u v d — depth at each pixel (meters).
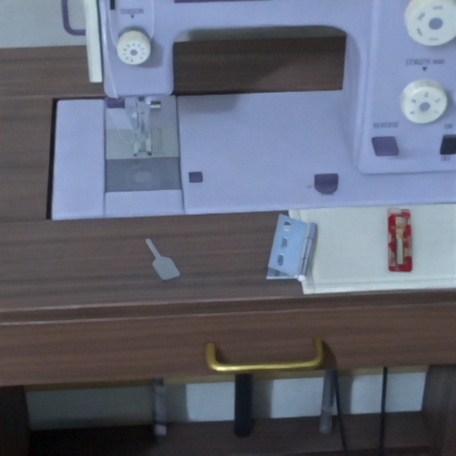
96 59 1.193
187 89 1.405
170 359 1.198
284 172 1.293
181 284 1.163
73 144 1.328
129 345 1.182
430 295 1.162
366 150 1.265
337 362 1.217
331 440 1.851
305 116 1.368
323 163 1.305
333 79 1.421
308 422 1.877
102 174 1.290
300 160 1.308
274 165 1.302
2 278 1.169
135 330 1.170
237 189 1.272
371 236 1.213
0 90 1.402
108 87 1.214
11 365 1.188
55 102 1.400
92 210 1.246
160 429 1.829
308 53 1.462
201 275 1.173
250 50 1.466
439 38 1.161
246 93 1.410
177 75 1.426
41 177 1.284
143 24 1.170
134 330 1.170
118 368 1.201
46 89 1.404
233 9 1.167
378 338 1.199
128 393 1.877
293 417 1.885
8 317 1.143
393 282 1.164
